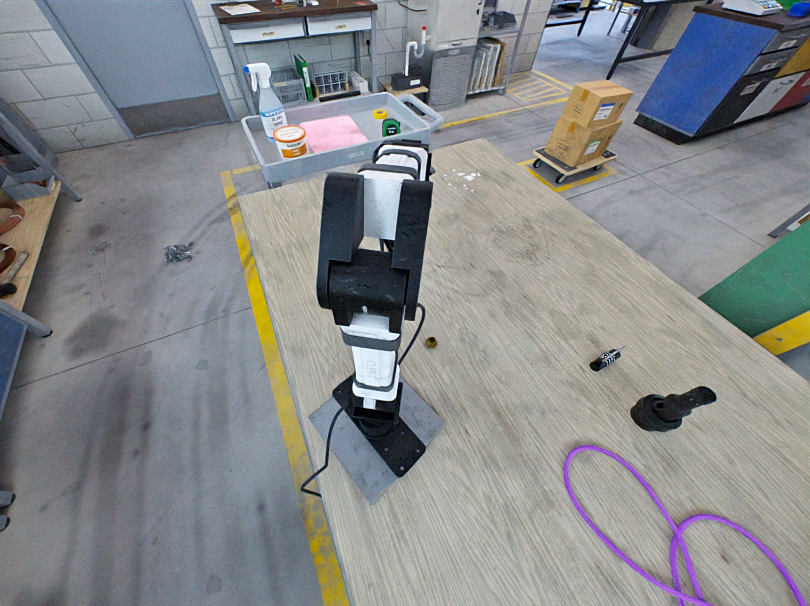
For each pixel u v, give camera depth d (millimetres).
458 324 713
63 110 2469
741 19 2301
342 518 488
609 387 625
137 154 2652
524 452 550
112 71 2440
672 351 678
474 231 912
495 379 632
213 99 2854
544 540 474
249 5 2339
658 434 571
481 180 1078
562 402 605
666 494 514
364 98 1419
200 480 1189
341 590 1007
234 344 1550
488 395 612
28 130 2369
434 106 3199
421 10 2681
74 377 1433
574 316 731
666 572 454
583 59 4420
